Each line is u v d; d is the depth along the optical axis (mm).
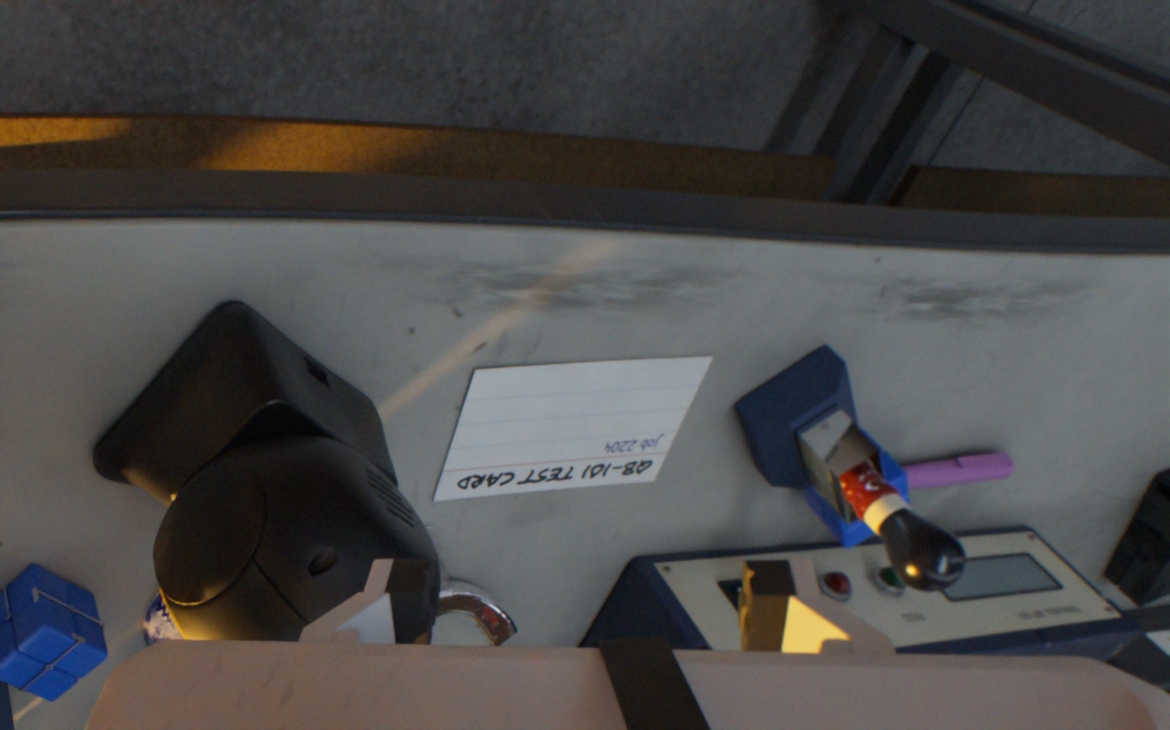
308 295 393
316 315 400
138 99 1183
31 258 357
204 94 1194
